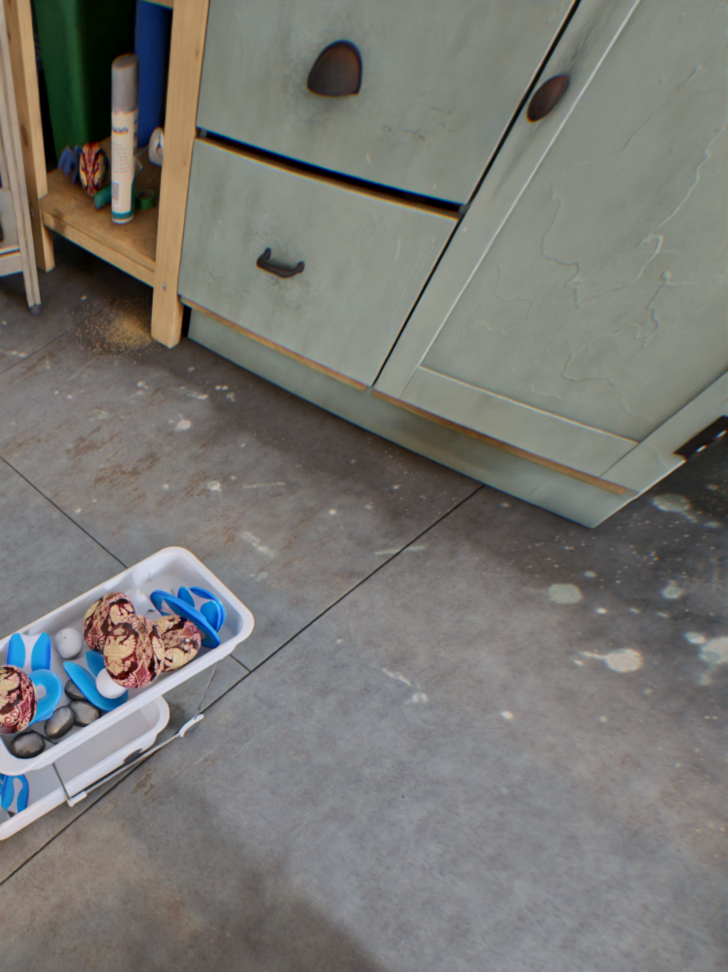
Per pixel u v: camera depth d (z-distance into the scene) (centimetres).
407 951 70.6
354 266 96.0
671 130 67.6
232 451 119.4
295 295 106.3
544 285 80.6
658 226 71.4
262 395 126.8
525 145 75.1
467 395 93.8
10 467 125.8
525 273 81.3
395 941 71.2
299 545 104.5
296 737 85.6
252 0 89.5
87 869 79.2
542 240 78.5
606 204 73.2
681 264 71.7
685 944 69.2
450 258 85.9
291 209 99.1
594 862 73.8
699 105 65.8
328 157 91.1
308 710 87.6
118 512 114.8
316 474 112.8
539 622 90.8
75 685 60.1
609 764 79.3
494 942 70.4
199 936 73.5
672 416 78.8
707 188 67.9
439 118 79.6
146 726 88.8
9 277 164.8
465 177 80.4
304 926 72.9
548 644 88.8
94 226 139.5
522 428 90.9
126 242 134.3
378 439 115.2
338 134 88.7
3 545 114.0
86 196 146.6
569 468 91.2
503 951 69.9
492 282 84.3
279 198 99.7
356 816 78.9
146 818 81.9
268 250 105.6
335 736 85.0
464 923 71.6
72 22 147.8
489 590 94.7
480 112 76.5
